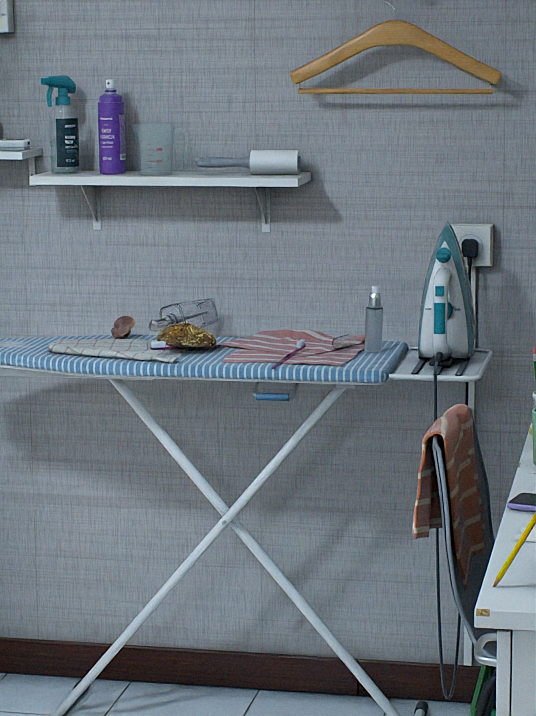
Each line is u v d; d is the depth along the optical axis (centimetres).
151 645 418.9
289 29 386.7
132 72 395.3
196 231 398.9
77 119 391.9
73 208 403.6
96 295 406.2
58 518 417.8
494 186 384.0
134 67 395.0
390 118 385.8
